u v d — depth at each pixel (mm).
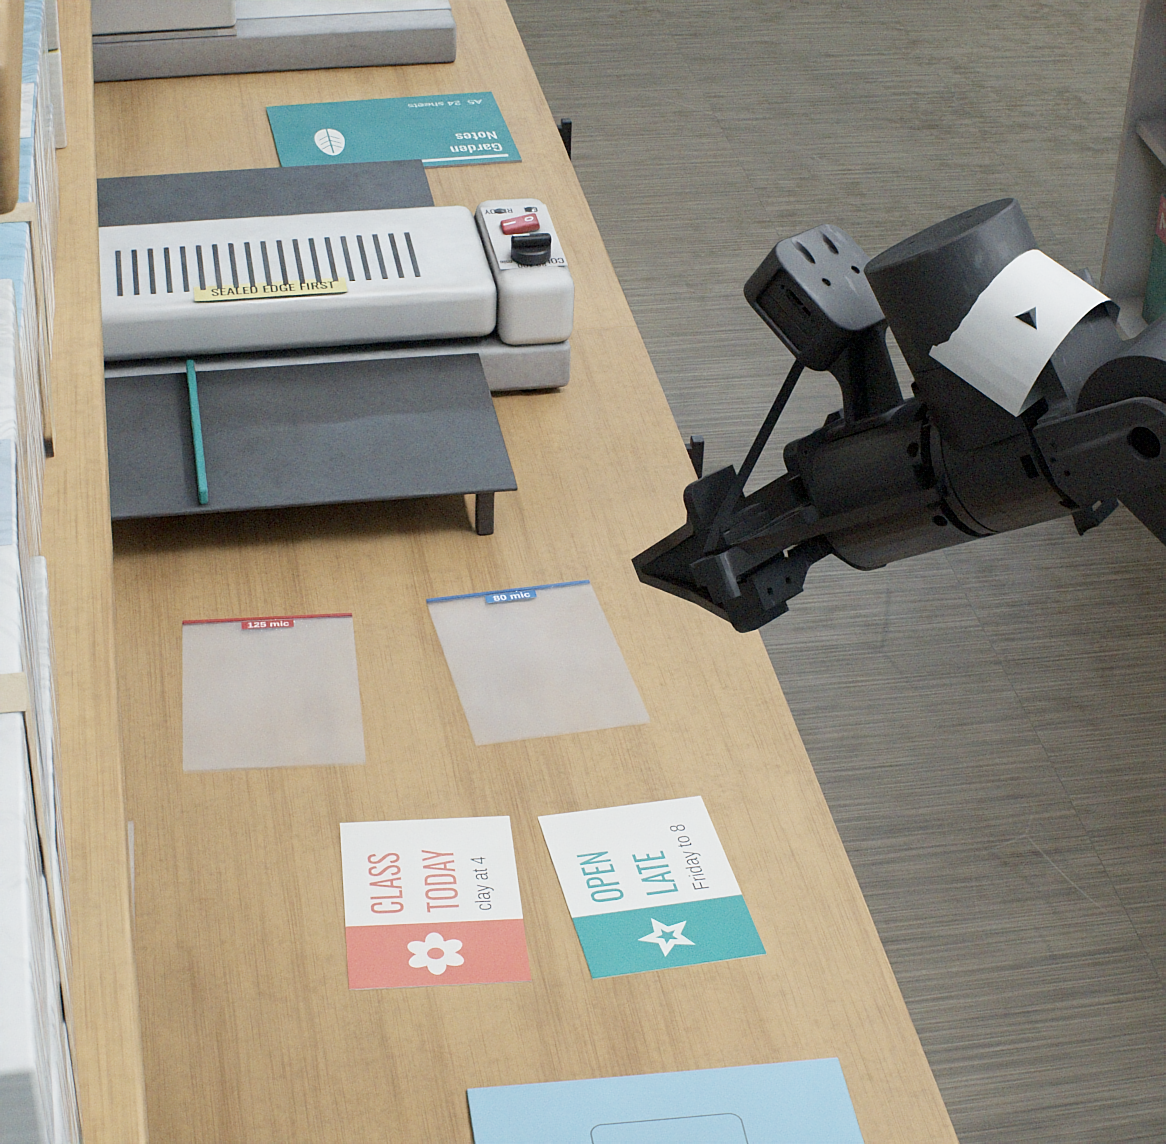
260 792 1522
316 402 1805
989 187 4268
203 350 1832
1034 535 3401
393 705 1596
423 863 1473
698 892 1460
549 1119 1308
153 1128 1296
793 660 3154
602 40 4724
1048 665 3162
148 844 1479
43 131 920
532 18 4802
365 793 1524
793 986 1400
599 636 1662
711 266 3996
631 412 1893
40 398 845
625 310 2021
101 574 802
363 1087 1326
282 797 1519
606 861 1480
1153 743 3038
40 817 545
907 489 948
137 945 1408
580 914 1442
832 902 1458
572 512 1781
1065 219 4181
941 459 935
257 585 1697
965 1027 2635
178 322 1815
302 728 1573
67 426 874
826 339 957
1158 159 3612
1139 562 3356
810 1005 1388
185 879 1455
